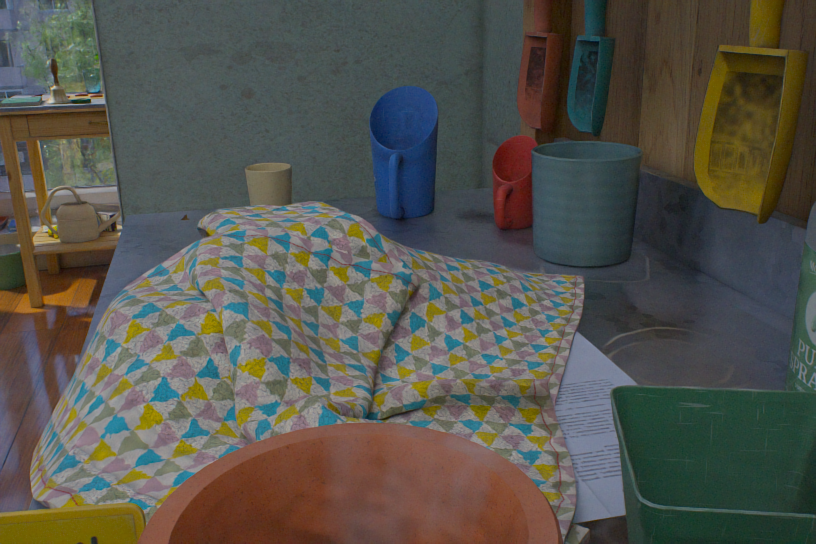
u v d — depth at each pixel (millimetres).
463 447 272
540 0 944
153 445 423
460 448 271
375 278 571
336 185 1446
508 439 469
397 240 887
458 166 1492
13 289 3329
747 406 345
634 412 351
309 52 1366
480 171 1505
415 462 278
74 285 3361
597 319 656
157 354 463
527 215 914
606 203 759
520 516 237
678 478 353
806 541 265
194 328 475
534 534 227
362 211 1014
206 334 474
